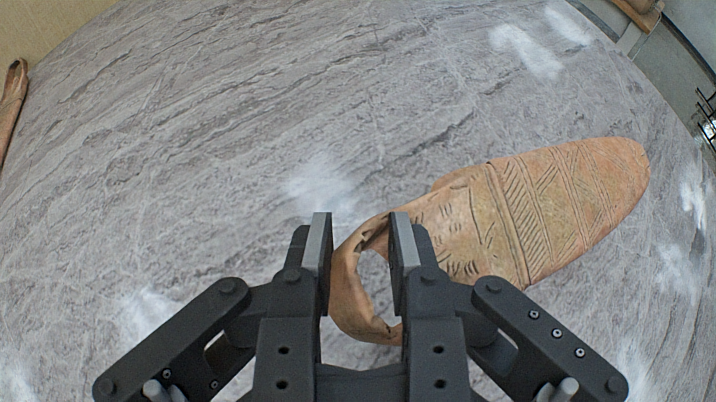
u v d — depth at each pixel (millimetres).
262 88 302
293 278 92
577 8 2058
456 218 155
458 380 57
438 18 374
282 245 242
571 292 240
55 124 273
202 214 246
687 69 2290
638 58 1921
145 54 321
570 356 62
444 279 93
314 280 101
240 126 282
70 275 209
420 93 313
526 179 161
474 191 158
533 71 351
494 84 330
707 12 2119
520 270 151
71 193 241
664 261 258
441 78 325
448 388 55
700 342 212
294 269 98
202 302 83
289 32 340
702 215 297
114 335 196
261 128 282
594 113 337
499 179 161
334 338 217
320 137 282
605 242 262
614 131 329
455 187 154
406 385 63
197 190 254
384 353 215
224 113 287
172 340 70
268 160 270
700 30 2456
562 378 59
